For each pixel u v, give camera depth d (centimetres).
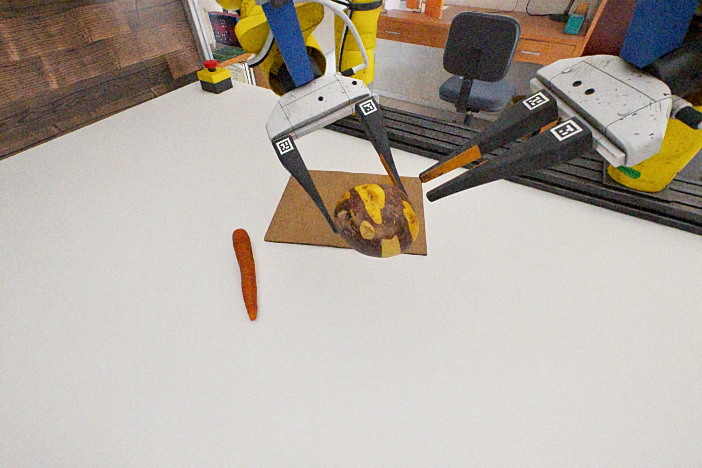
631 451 32.6
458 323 42.7
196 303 44.8
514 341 40.9
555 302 45.0
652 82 20.8
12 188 63.5
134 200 60.9
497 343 40.7
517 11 221.0
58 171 67.7
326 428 34.0
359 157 71.8
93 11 75.1
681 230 55.3
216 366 38.6
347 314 43.6
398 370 38.3
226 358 39.3
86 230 55.1
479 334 41.6
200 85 101.6
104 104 83.8
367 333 41.6
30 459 32.1
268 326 42.3
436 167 28.6
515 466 31.7
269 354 39.6
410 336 41.4
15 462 31.9
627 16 195.5
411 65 281.2
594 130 22.2
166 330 41.9
